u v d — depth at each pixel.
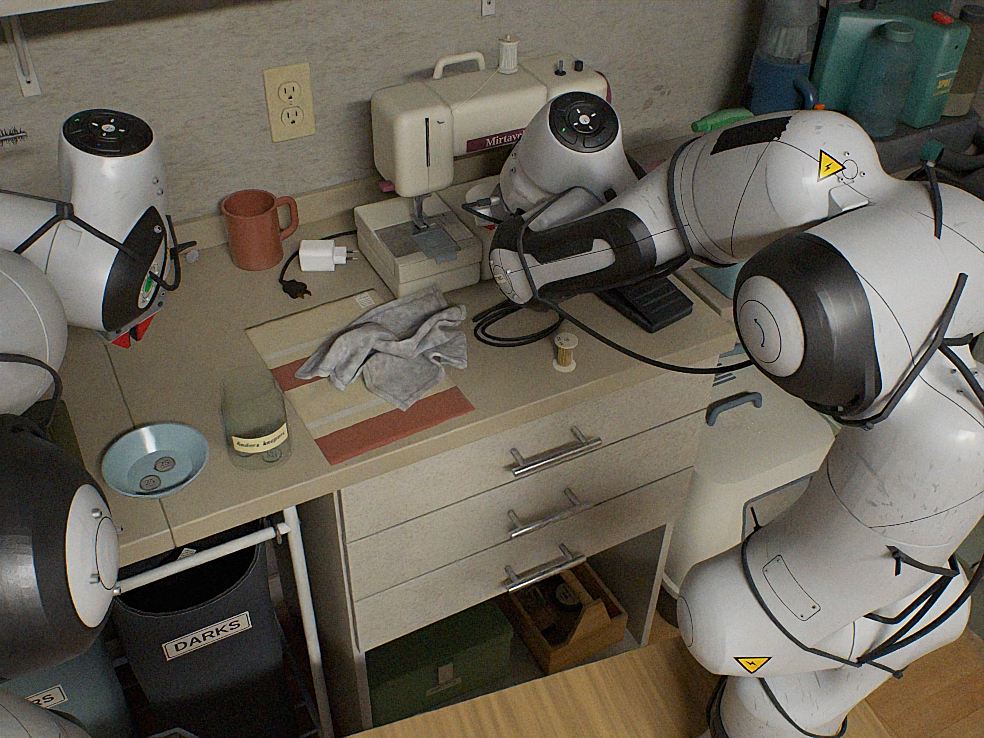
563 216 0.953
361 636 1.418
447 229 1.410
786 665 0.801
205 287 1.428
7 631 0.420
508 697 1.145
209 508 1.108
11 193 0.786
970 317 0.623
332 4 1.387
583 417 1.357
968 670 2.019
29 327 0.540
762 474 1.850
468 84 1.333
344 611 1.428
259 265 1.455
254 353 1.317
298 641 2.037
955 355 0.598
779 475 1.871
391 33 1.457
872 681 0.850
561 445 1.371
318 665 1.535
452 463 1.281
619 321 1.388
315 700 1.936
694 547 1.877
